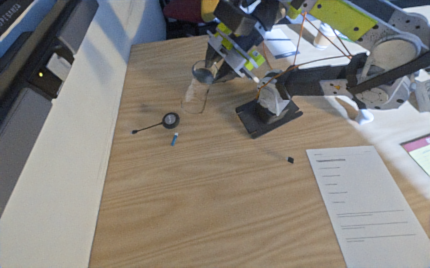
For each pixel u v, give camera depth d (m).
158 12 1.707
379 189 0.462
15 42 0.306
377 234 0.408
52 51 0.295
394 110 0.601
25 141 0.229
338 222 0.423
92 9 0.433
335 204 0.445
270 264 0.383
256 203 0.451
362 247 0.395
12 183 0.207
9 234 0.259
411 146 0.521
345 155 0.516
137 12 1.043
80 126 0.436
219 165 0.509
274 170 0.497
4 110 0.220
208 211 0.444
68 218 0.362
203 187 0.476
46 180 0.328
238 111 0.604
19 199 0.279
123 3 0.846
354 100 0.318
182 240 0.411
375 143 0.535
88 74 0.499
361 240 0.403
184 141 0.555
